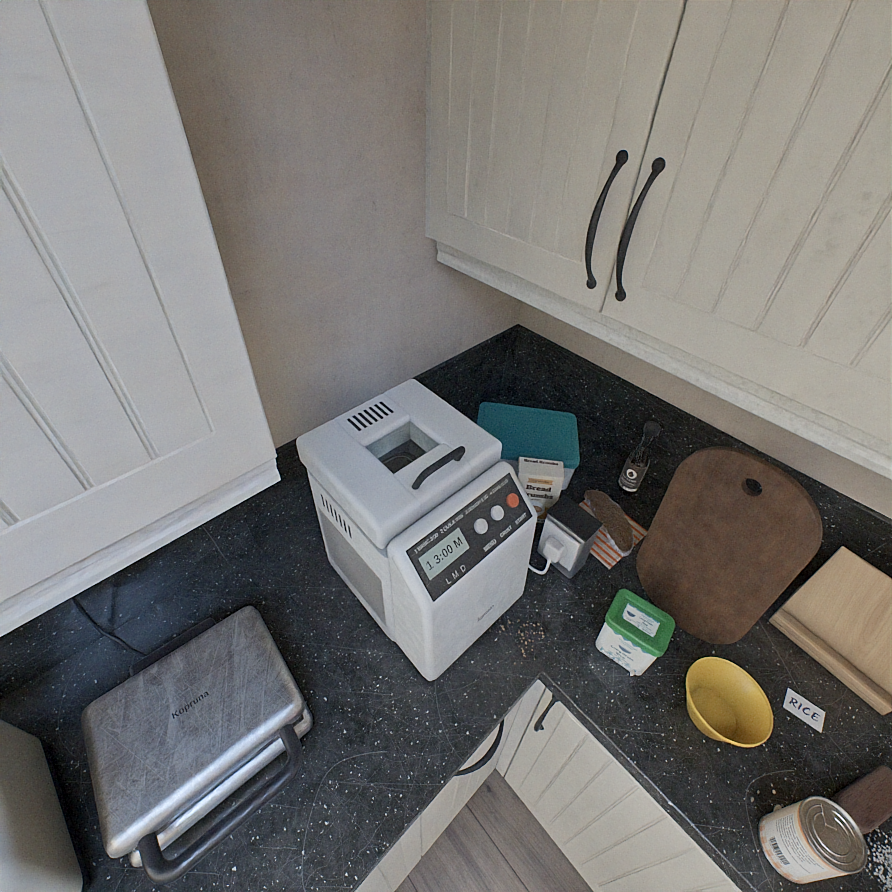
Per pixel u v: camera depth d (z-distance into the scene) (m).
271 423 0.898
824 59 0.413
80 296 0.284
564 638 0.867
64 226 0.263
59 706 0.768
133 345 0.319
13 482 0.310
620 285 0.633
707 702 0.784
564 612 0.906
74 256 0.273
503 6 0.609
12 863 0.497
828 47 0.407
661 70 0.507
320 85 0.655
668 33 0.488
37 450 0.310
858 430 0.528
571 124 0.607
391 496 0.674
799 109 0.437
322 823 0.662
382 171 0.790
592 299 0.696
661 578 0.875
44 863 0.539
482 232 0.805
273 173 0.671
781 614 0.894
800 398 0.539
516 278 0.821
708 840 0.656
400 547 0.644
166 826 0.618
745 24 0.441
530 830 1.376
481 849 1.343
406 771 0.710
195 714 0.658
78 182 0.258
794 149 0.452
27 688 0.788
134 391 0.335
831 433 0.553
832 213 0.450
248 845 0.644
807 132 0.440
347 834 0.654
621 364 1.123
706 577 0.786
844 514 0.871
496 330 1.269
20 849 0.516
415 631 0.712
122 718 0.653
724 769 0.718
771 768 0.720
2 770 0.573
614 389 1.153
